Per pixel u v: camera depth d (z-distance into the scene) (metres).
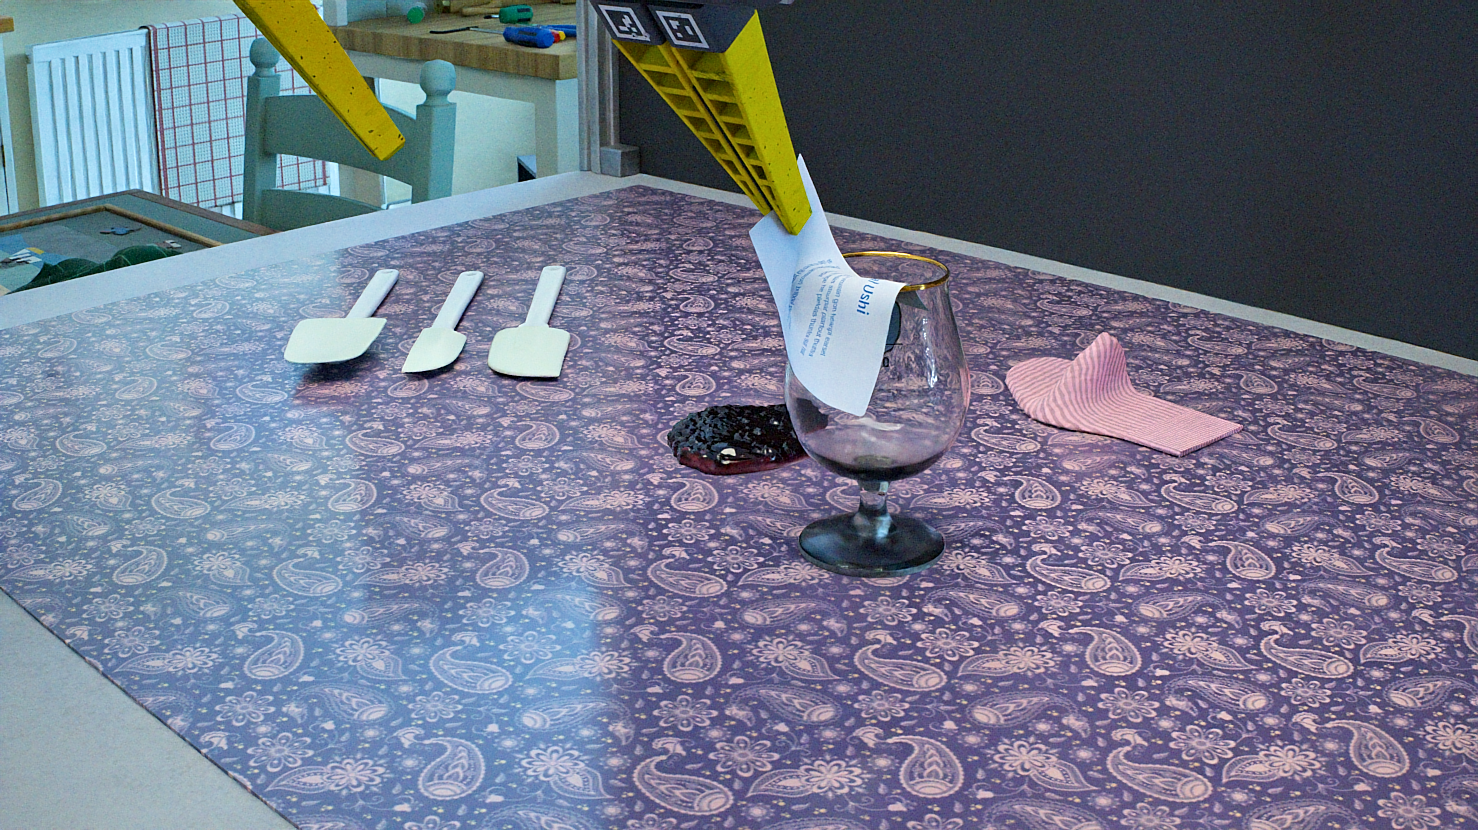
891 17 1.373
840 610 0.739
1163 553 0.792
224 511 0.842
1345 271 1.142
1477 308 1.076
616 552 0.797
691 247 1.351
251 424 0.964
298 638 0.711
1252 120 1.165
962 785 0.603
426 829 0.575
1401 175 1.092
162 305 1.206
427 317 1.168
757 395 1.010
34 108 3.438
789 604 0.745
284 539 0.810
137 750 0.623
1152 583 0.761
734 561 0.788
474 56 2.281
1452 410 0.983
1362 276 1.133
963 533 0.817
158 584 0.760
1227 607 0.736
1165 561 0.783
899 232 1.408
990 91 1.323
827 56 1.433
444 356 1.051
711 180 1.572
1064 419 0.954
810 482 0.880
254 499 0.857
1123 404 0.982
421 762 0.618
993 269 1.287
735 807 0.591
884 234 1.401
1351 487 0.868
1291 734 0.630
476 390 1.020
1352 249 1.134
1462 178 1.060
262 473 0.892
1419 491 0.861
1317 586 0.754
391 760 0.619
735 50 0.611
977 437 0.942
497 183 4.474
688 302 1.200
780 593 0.755
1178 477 0.883
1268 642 0.703
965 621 0.728
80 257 1.820
